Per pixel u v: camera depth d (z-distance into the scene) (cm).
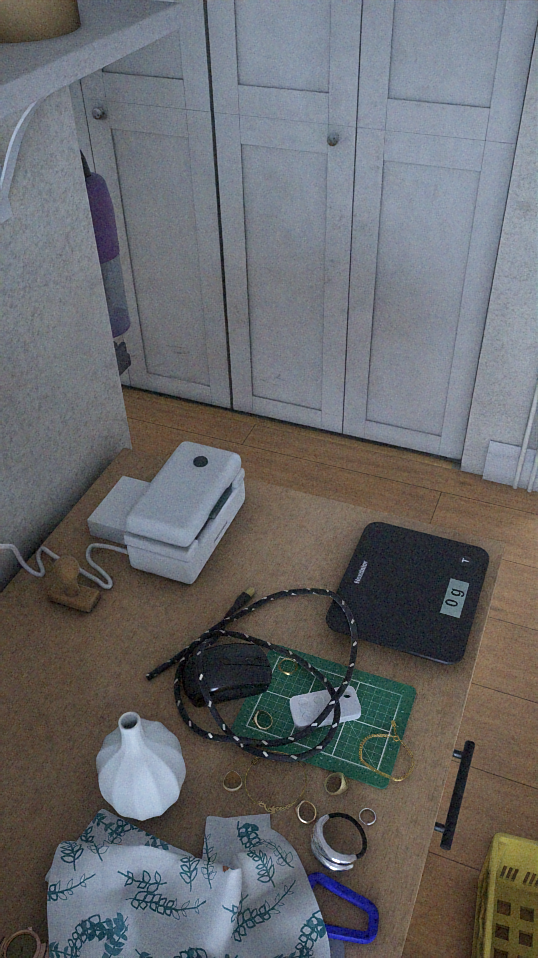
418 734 88.4
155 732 78.3
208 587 105.2
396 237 222.1
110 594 104.6
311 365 260.6
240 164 225.2
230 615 100.5
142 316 274.6
